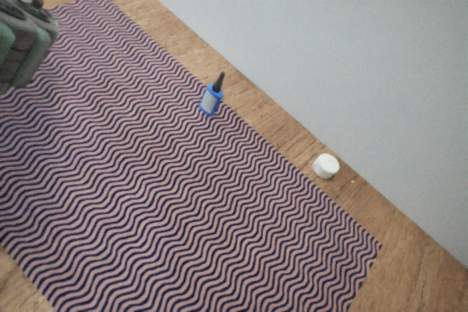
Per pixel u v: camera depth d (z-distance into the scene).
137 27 0.847
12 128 0.601
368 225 0.735
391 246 0.723
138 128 0.684
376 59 0.661
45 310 0.472
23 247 0.505
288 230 0.664
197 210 0.626
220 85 0.701
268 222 0.660
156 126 0.701
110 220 0.567
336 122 0.780
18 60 0.364
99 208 0.572
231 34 0.841
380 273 0.677
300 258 0.639
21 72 0.397
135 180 0.620
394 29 0.617
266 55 0.809
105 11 0.843
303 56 0.752
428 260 0.734
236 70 0.878
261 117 0.812
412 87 0.646
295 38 0.743
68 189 0.573
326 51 0.714
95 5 0.843
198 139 0.716
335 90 0.744
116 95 0.712
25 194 0.547
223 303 0.551
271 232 0.650
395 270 0.693
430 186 0.717
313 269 0.635
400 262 0.708
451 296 0.701
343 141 0.793
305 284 0.613
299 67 0.771
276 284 0.596
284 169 0.745
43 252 0.510
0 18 0.325
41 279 0.490
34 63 0.411
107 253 0.537
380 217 0.758
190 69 0.826
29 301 0.472
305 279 0.619
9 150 0.578
